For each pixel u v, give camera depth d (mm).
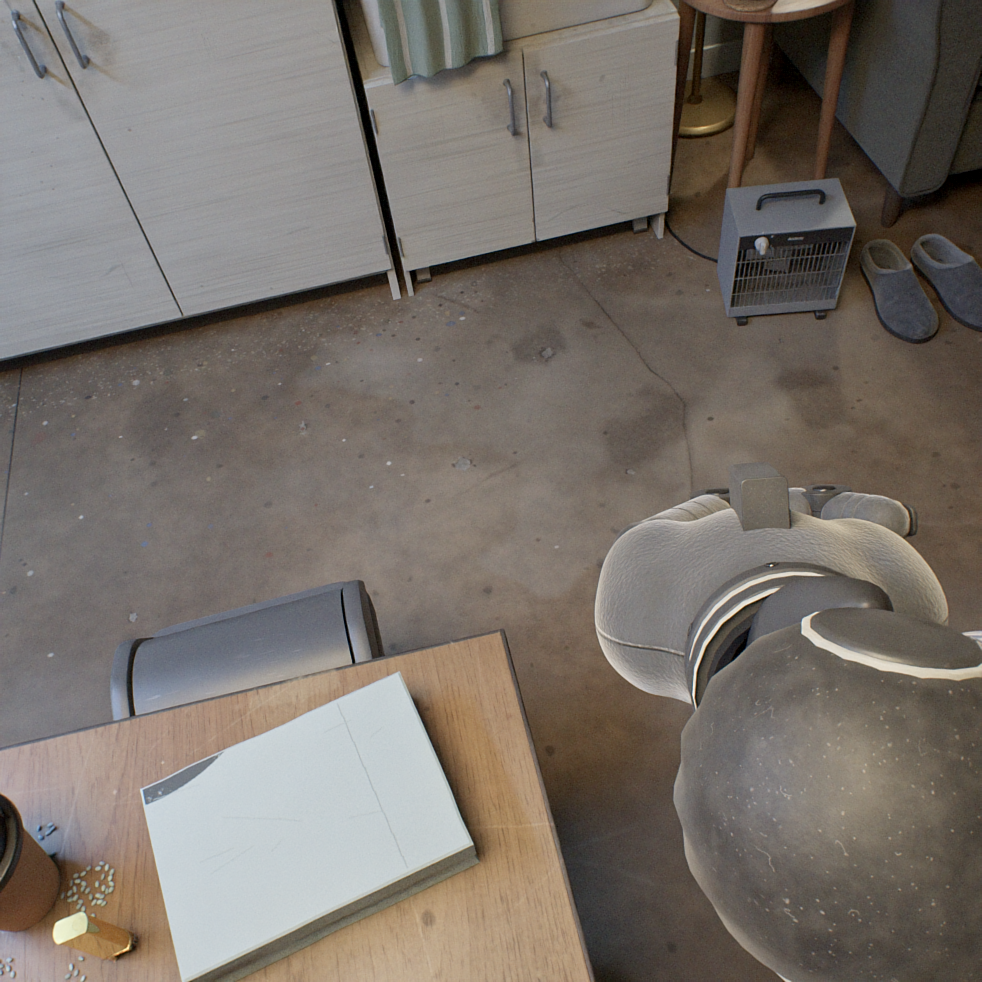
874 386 1892
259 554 1836
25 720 1685
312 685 836
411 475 1905
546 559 1749
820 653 186
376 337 2155
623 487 1823
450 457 1920
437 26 1681
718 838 184
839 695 176
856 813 166
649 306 2105
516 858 727
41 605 1829
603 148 1993
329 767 738
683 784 201
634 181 2072
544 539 1775
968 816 162
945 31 1728
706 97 2497
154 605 1797
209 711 833
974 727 169
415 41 1693
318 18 1675
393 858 690
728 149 2402
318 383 2091
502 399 1996
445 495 1865
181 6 1616
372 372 2091
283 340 2188
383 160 1915
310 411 2044
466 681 820
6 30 1592
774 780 176
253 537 1863
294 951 705
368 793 721
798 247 2000
